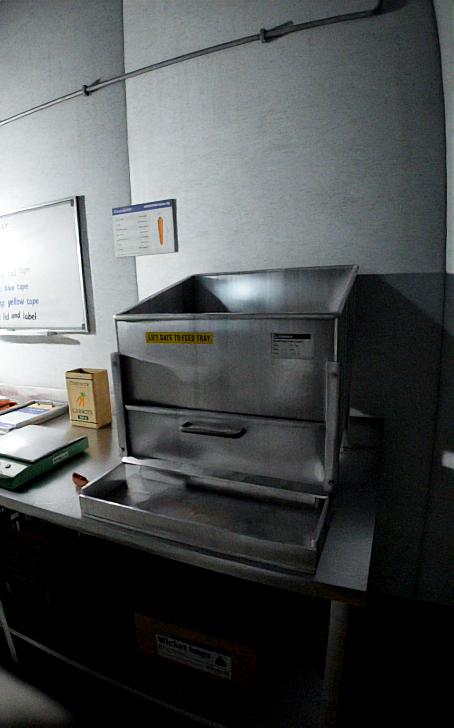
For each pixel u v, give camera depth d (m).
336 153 1.273
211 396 1.024
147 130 1.535
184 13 1.372
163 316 1.028
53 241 1.838
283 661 1.233
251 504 1.014
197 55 1.373
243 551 0.819
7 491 1.144
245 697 1.110
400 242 1.249
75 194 1.740
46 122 1.733
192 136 1.465
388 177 1.223
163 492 1.094
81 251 1.778
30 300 1.975
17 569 1.579
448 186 1.156
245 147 1.392
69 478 1.222
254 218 1.432
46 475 1.246
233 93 1.368
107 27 1.513
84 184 1.710
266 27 1.269
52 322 1.940
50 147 1.750
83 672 1.441
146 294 1.687
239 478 1.005
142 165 1.575
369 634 1.560
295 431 0.935
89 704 1.301
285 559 0.781
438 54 1.078
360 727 1.166
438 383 1.284
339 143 1.262
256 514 0.968
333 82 1.226
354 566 0.778
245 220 1.447
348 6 1.147
